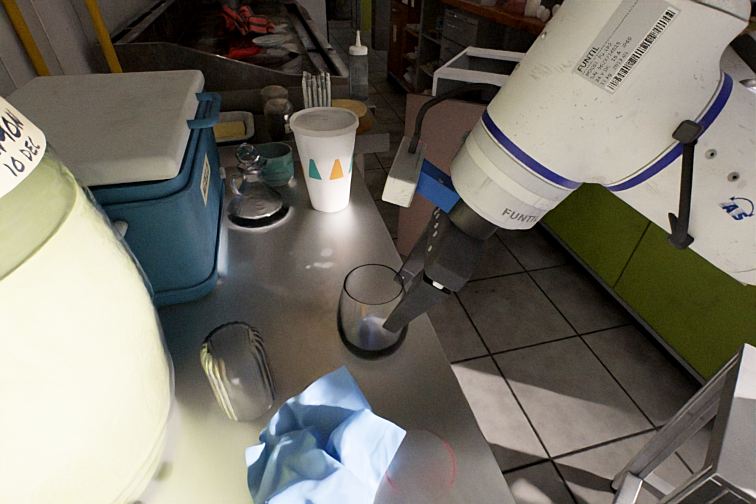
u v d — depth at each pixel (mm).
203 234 541
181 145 479
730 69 335
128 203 446
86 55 978
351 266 640
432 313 1677
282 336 526
